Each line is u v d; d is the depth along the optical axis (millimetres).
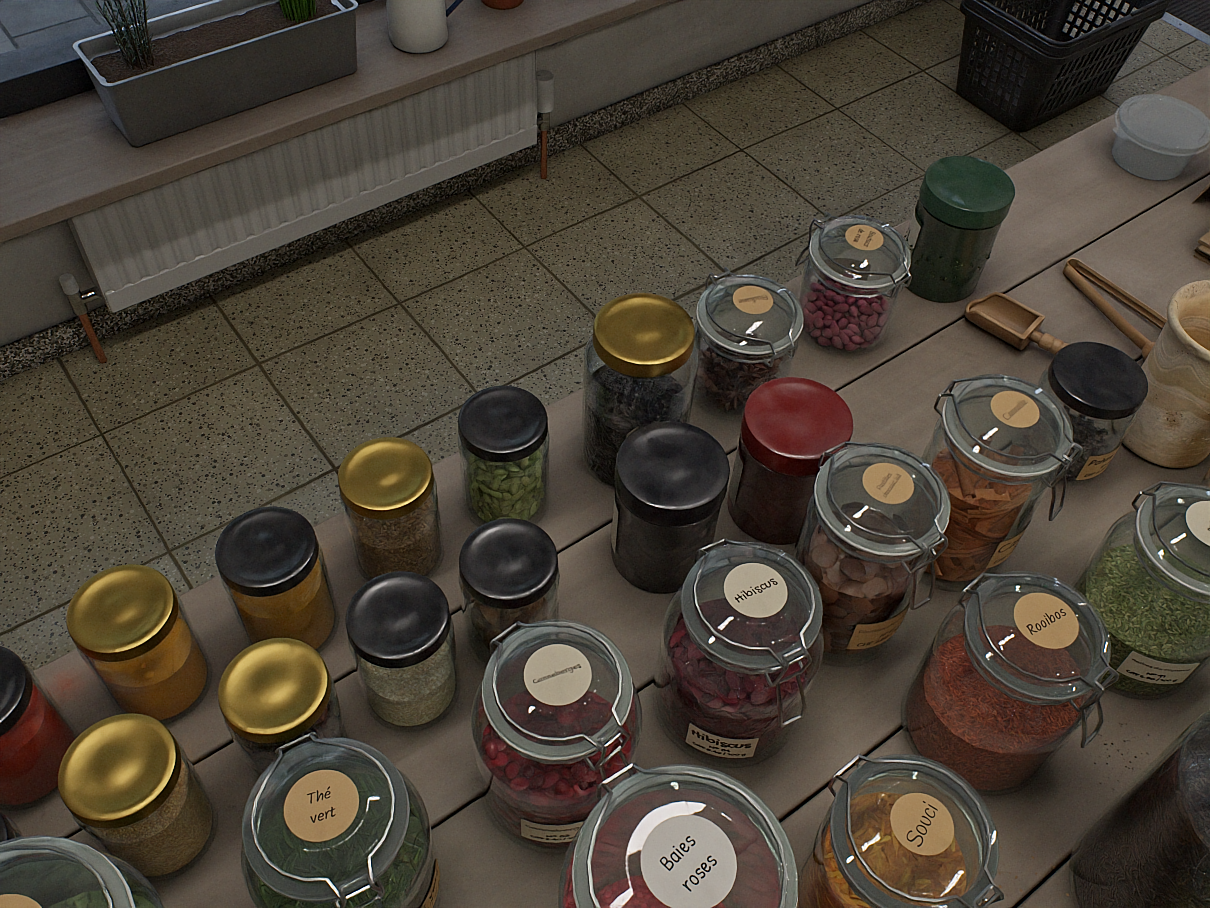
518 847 806
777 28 2737
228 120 1835
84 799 699
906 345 1141
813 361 1121
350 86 1908
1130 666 867
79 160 1754
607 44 2429
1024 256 1235
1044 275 1217
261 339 2148
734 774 848
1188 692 907
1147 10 2556
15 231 1671
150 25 1785
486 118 2223
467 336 2176
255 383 2077
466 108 2179
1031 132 2678
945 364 1126
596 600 937
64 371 2076
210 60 1744
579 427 1054
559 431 1050
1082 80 2649
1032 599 761
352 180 2122
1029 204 1292
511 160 2471
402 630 783
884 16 2953
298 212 2101
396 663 772
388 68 1947
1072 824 835
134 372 2082
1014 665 737
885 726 877
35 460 1945
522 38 2023
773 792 840
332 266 2283
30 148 1768
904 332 1152
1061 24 2841
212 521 1882
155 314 2164
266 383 2079
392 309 2213
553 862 801
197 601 921
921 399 1095
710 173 2527
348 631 781
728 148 2587
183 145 1789
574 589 943
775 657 736
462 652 902
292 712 742
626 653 908
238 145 1805
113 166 1749
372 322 2189
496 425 902
